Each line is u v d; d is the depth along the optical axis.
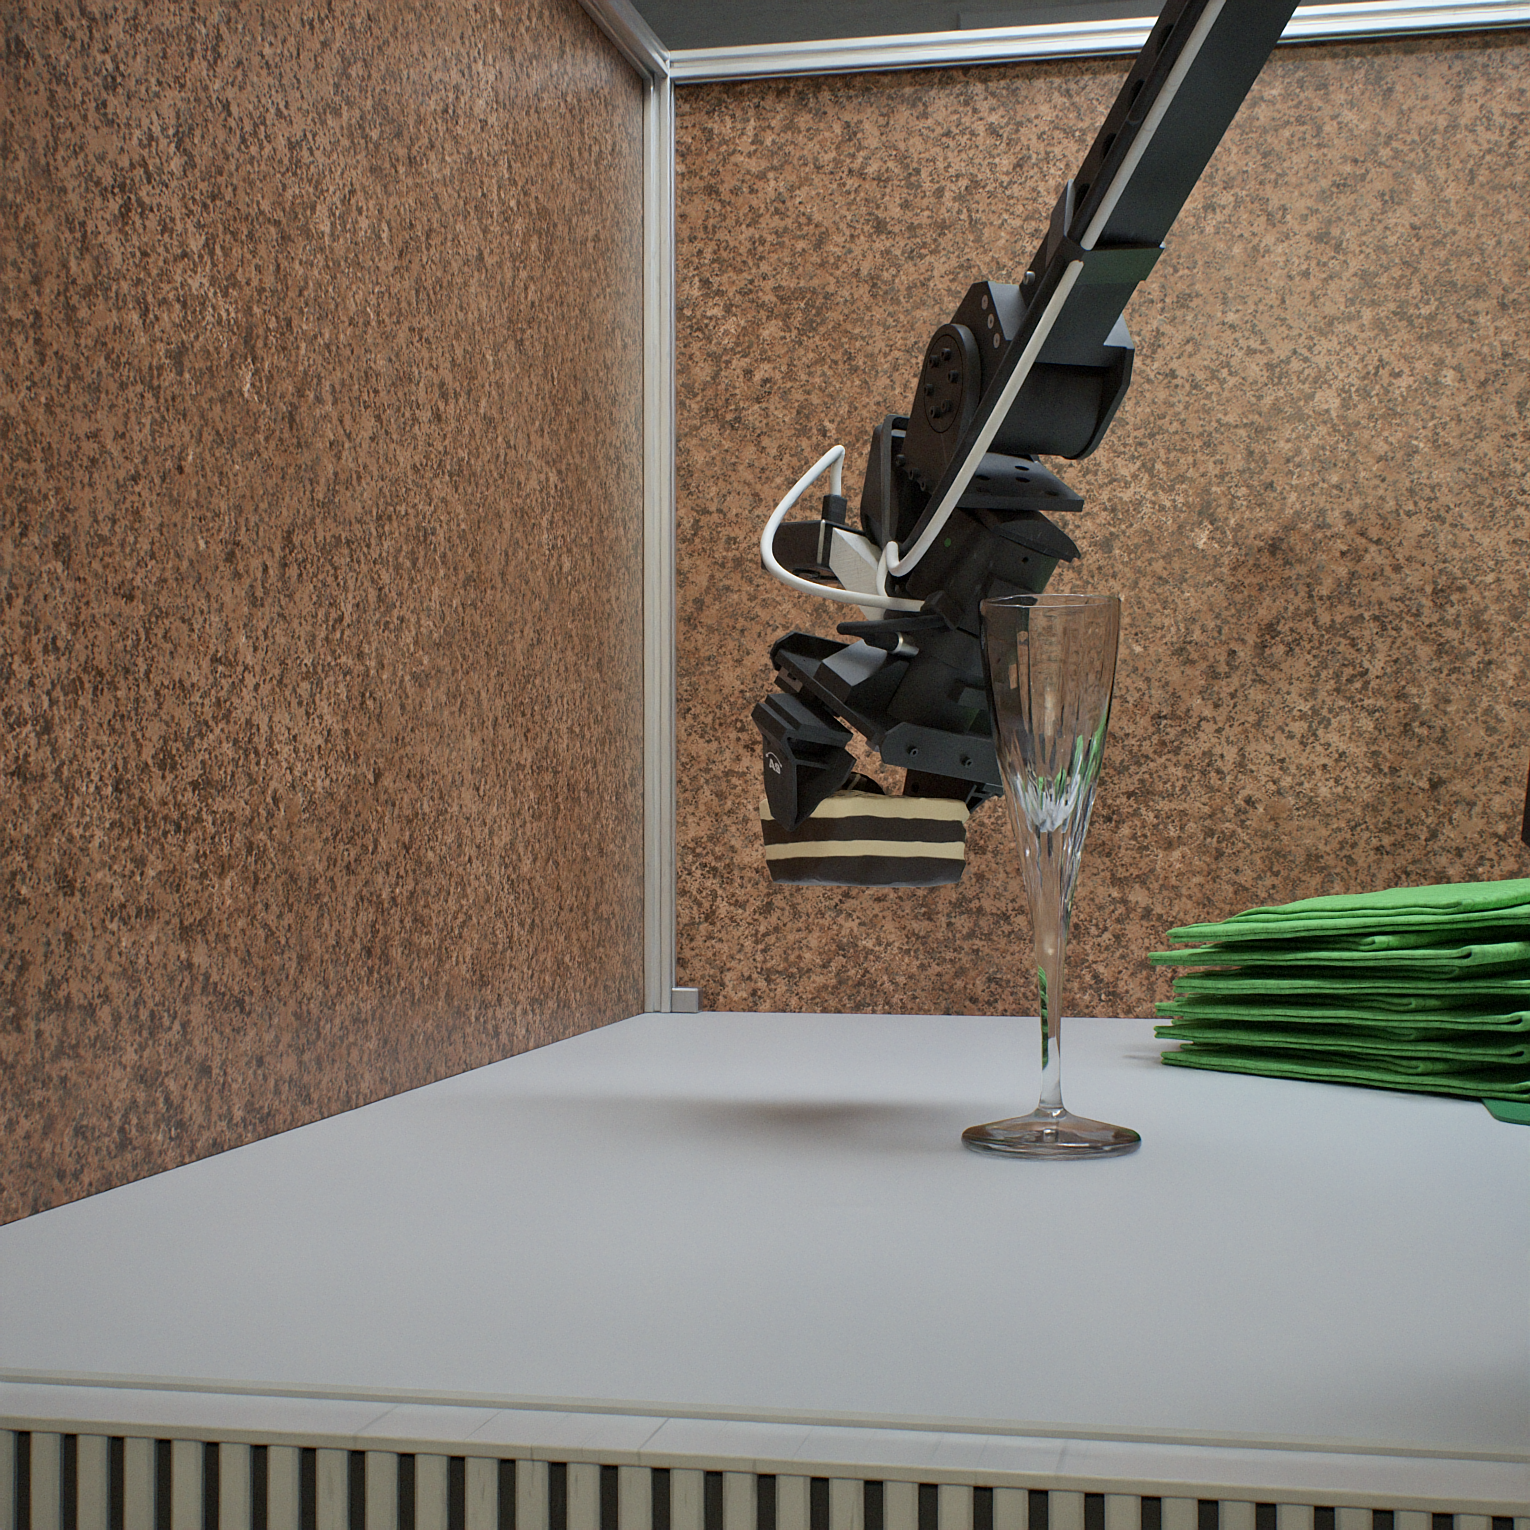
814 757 1.064
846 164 1.679
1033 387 1.009
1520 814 1.576
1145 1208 0.853
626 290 1.644
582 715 1.532
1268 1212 0.844
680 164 1.704
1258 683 1.613
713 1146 1.012
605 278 1.591
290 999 1.068
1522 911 1.160
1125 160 0.893
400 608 1.208
